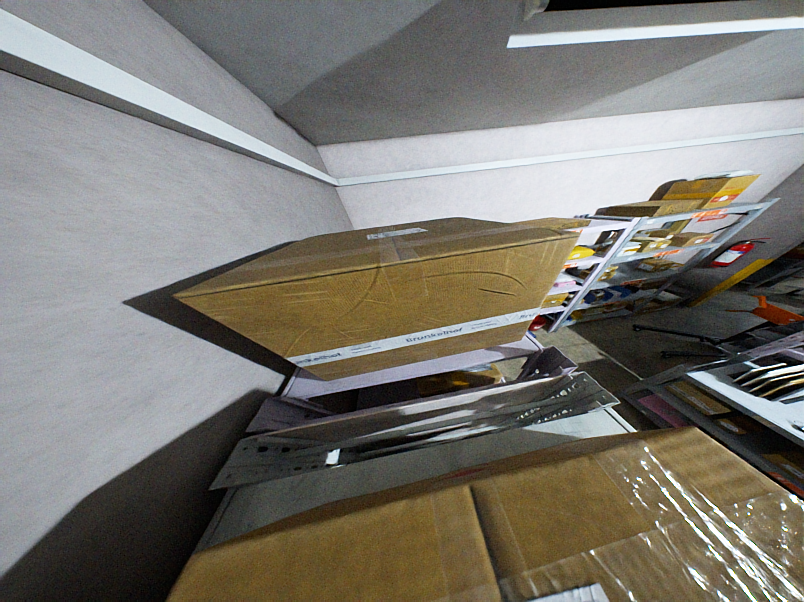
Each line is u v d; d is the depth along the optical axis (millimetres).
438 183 1346
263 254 432
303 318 218
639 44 576
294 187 678
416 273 202
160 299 235
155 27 329
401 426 418
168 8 335
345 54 480
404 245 255
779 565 83
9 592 122
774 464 944
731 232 1607
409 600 85
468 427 698
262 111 607
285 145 702
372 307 227
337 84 589
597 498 106
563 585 85
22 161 169
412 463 236
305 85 576
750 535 91
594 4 360
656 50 614
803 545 87
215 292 174
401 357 348
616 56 620
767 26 464
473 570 90
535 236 213
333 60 494
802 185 1752
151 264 236
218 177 370
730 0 387
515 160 1286
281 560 99
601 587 83
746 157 1583
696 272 2543
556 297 2027
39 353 153
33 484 137
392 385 694
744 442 1032
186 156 319
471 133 1164
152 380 209
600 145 1332
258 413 296
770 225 1954
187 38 391
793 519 93
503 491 113
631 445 125
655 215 1387
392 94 678
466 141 1190
